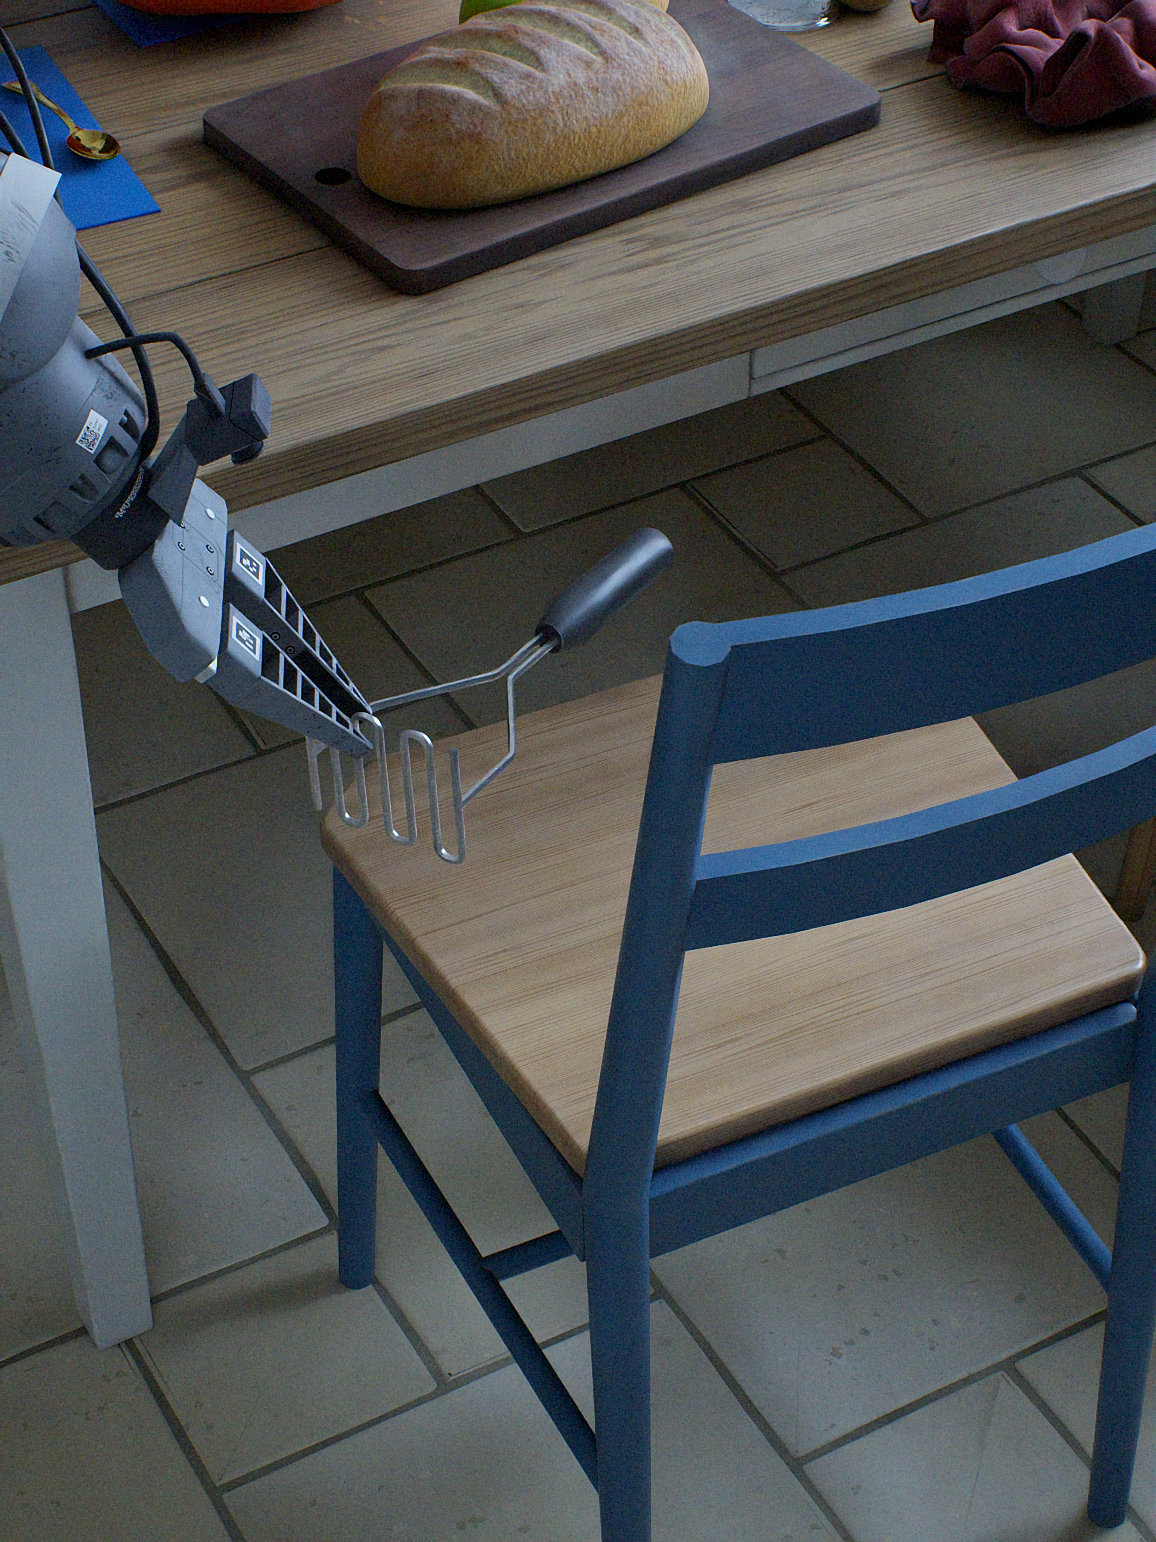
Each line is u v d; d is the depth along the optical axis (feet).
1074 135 5.945
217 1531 6.303
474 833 5.755
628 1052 4.644
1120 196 5.775
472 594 8.851
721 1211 5.253
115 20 6.324
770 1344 6.685
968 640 4.110
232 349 5.336
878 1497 6.367
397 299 5.467
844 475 9.327
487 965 5.473
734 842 5.733
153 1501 6.362
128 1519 6.327
